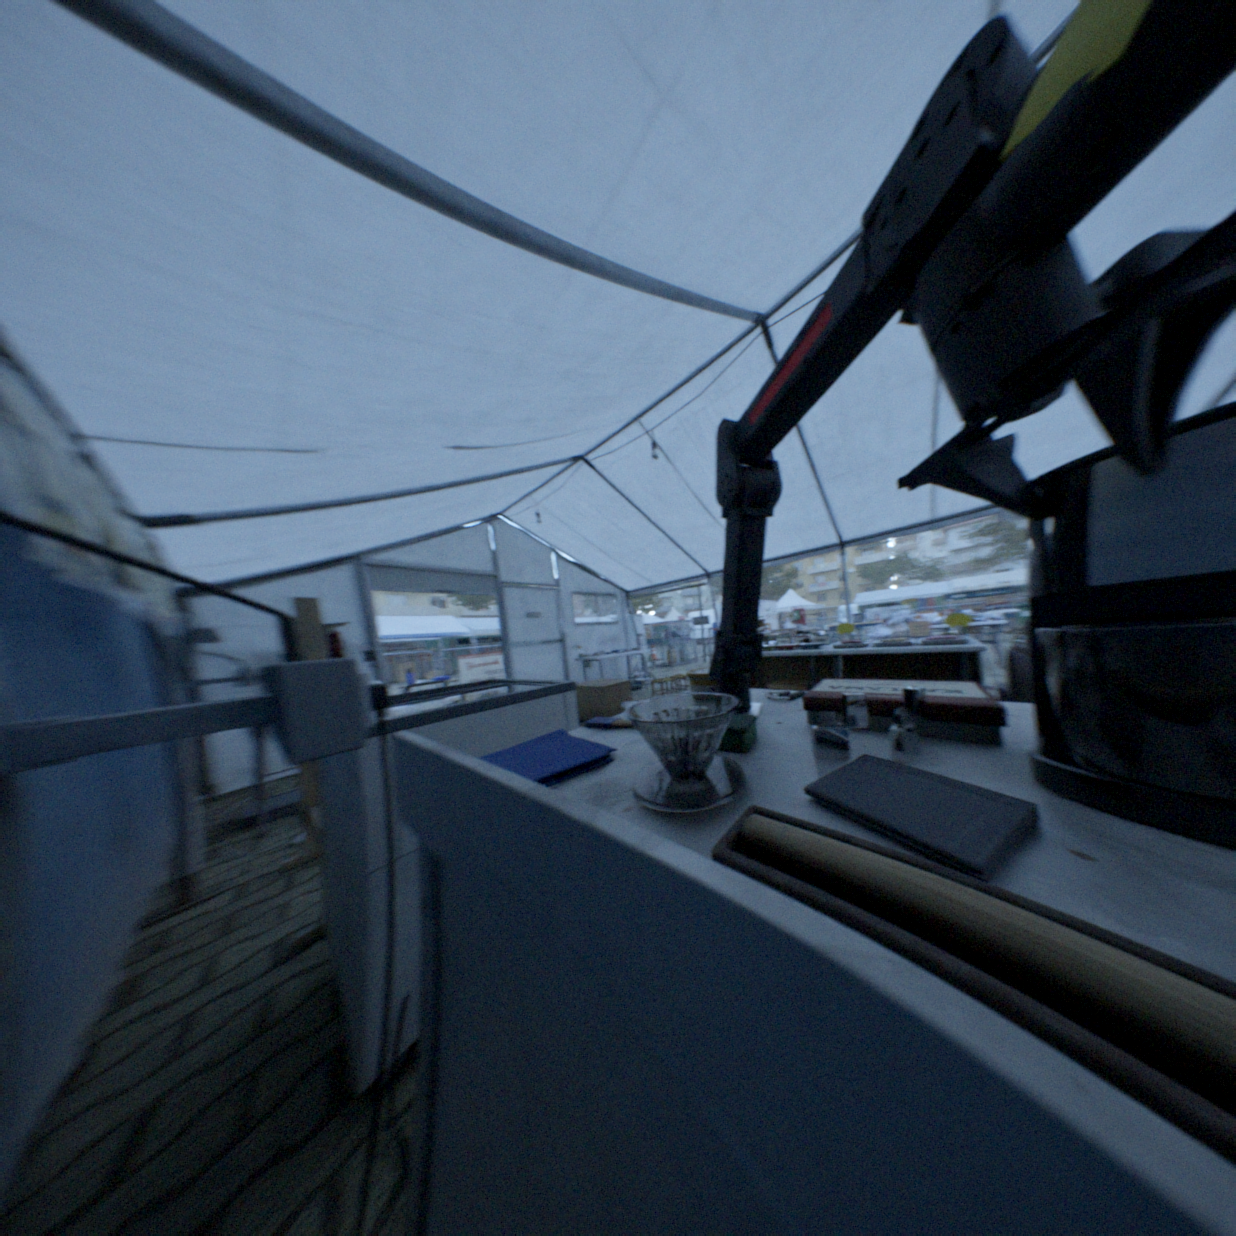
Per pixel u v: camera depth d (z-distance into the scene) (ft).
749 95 3.040
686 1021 0.402
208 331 2.859
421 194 2.378
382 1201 2.460
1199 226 6.065
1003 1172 0.240
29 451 2.267
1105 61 0.670
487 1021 0.997
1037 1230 0.236
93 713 4.321
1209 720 0.729
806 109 3.419
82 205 2.256
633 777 1.165
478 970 1.035
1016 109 0.766
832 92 3.423
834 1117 0.302
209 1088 3.259
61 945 3.421
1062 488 0.839
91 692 4.344
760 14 2.668
